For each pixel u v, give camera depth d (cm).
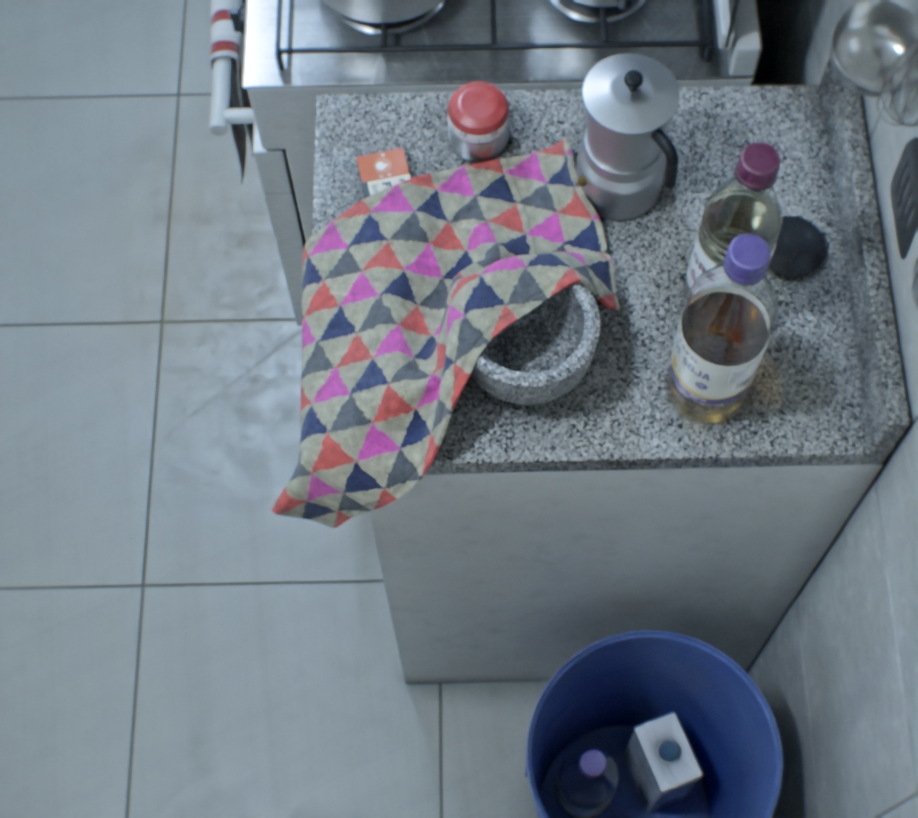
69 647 221.7
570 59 163.8
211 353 241.3
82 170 255.3
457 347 133.4
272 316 243.9
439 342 138.9
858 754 154.1
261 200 252.8
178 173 255.1
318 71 163.3
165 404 237.7
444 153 152.5
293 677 219.8
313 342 143.1
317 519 145.3
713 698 190.1
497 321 133.7
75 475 232.8
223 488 231.8
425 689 219.1
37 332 242.9
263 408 237.3
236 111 181.2
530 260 136.2
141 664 220.7
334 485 139.6
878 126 141.7
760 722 178.8
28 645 221.8
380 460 138.5
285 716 217.5
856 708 154.6
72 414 237.0
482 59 163.9
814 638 173.3
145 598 224.8
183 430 235.8
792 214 149.5
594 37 165.0
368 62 163.8
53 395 238.3
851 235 144.2
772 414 140.7
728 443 139.5
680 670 188.9
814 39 166.8
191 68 263.9
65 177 254.8
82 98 261.3
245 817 211.7
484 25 165.7
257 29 165.6
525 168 151.3
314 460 138.4
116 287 246.1
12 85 262.5
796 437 139.7
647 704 205.4
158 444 234.9
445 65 163.6
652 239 148.3
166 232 250.3
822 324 144.5
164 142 257.6
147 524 229.7
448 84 163.1
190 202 252.7
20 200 253.0
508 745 215.7
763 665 204.5
